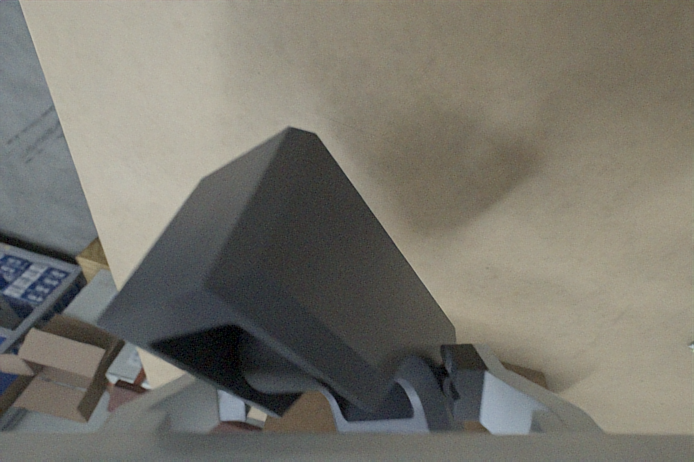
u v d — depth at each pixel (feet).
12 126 4.356
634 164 0.489
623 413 1.031
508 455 0.193
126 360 4.787
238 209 0.217
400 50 0.432
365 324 0.267
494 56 0.421
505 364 0.921
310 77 0.473
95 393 4.735
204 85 0.505
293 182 0.240
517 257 0.650
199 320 0.199
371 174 0.569
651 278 0.636
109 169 0.652
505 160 0.515
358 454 0.194
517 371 0.915
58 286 5.592
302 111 0.510
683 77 0.406
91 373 4.515
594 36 0.392
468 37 0.411
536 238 0.611
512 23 0.395
